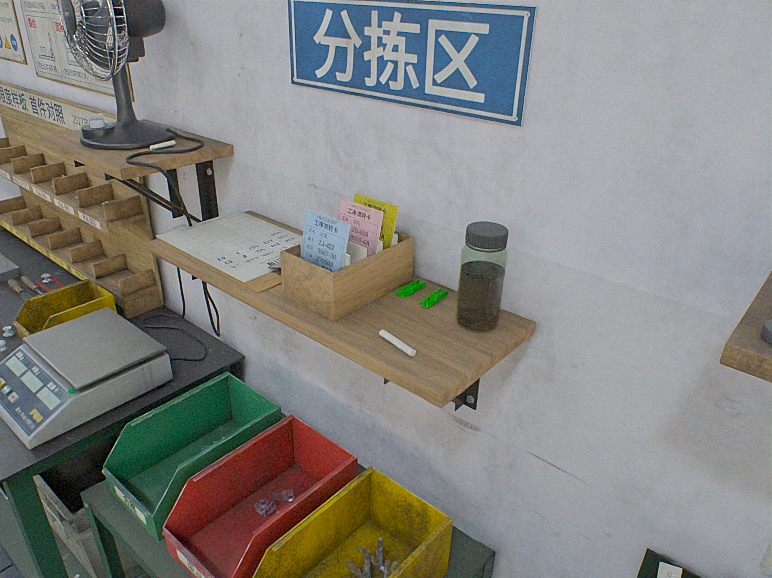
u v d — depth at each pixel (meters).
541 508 1.101
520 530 1.158
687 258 0.773
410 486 1.344
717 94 0.685
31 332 1.656
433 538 1.028
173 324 1.722
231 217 1.320
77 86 1.732
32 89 1.968
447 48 0.892
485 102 0.882
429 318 0.962
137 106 1.554
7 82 2.037
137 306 1.748
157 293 1.786
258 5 1.130
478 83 0.879
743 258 0.728
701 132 0.711
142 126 1.331
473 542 1.201
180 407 1.364
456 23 0.868
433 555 1.050
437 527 1.052
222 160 1.385
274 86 1.179
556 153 0.842
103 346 1.422
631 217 0.803
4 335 1.632
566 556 1.101
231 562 1.140
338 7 1.000
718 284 0.758
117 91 1.296
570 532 1.074
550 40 0.791
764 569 0.850
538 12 0.789
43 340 1.437
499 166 0.909
